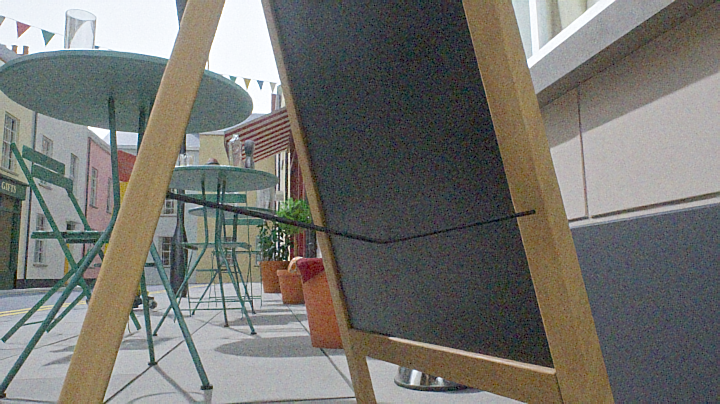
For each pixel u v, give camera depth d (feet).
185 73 1.079
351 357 2.934
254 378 4.236
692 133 2.136
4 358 5.632
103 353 0.949
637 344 2.374
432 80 1.830
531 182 1.486
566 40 2.773
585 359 1.445
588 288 2.736
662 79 2.300
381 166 2.261
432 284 2.091
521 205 1.538
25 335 7.901
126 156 14.466
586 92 2.844
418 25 1.837
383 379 4.122
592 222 2.804
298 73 2.855
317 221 2.978
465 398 3.460
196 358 3.907
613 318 2.539
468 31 1.622
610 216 2.658
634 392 2.391
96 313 0.953
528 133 1.465
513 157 1.528
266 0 2.993
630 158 2.497
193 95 1.081
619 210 2.582
